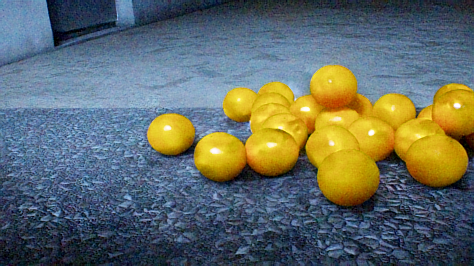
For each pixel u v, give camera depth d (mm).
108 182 674
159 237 519
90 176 699
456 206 542
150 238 518
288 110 781
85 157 780
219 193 619
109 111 1059
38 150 828
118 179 683
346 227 515
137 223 553
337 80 700
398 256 455
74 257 488
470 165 653
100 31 2946
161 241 511
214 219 552
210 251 486
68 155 794
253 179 656
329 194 541
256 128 770
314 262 456
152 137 734
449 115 631
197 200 603
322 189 549
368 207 556
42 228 552
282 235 508
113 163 746
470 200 554
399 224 513
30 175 716
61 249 504
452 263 436
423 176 574
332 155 551
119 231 536
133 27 3179
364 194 531
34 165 757
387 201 567
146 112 1032
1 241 526
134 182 669
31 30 2098
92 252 496
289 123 697
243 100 885
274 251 479
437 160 558
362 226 515
